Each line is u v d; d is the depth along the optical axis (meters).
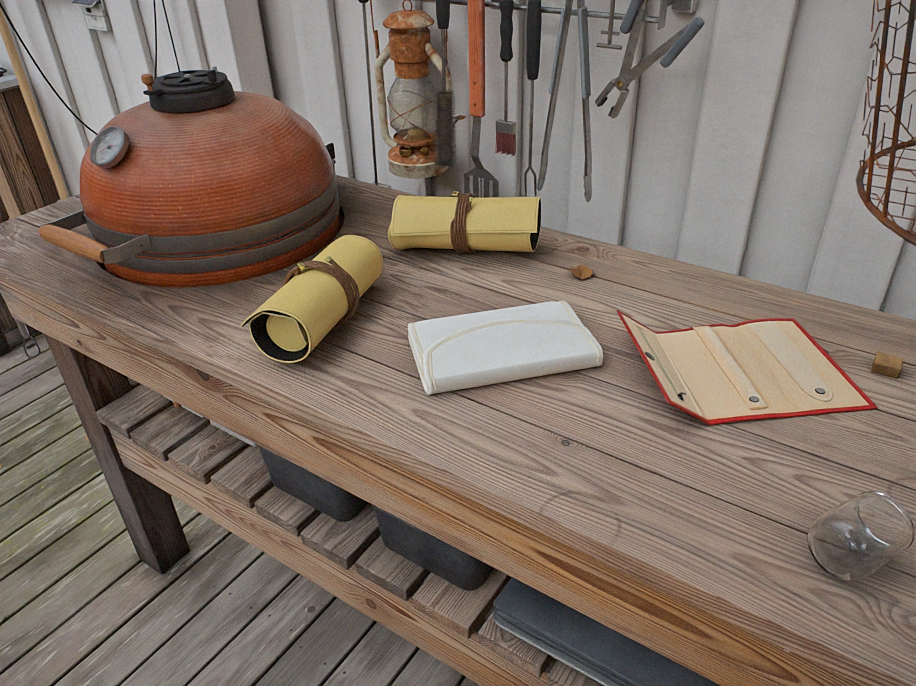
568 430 0.848
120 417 1.468
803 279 1.289
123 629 1.669
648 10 1.214
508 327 0.969
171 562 1.805
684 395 0.867
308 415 0.907
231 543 1.868
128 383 1.541
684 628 0.748
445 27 1.332
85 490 2.039
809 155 1.184
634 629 0.796
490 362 0.917
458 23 1.425
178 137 1.111
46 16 2.190
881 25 1.028
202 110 1.157
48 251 1.268
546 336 0.952
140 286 1.157
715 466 0.793
